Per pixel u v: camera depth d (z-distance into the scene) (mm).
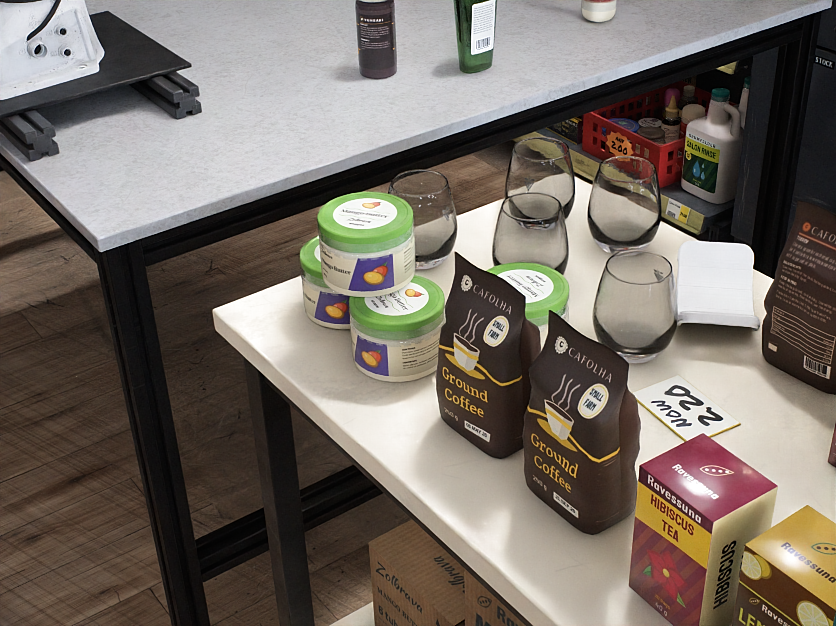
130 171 1517
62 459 2255
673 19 1920
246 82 1752
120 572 2003
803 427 1104
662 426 1111
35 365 2514
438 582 1474
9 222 3047
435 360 1185
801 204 1117
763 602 811
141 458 1600
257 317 1287
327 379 1189
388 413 1140
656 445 1089
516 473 1062
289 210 1529
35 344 2580
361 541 2047
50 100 1598
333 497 1816
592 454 946
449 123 1612
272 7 2027
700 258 1299
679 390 1152
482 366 1041
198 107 1656
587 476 957
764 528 871
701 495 848
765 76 2440
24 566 2021
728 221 2739
